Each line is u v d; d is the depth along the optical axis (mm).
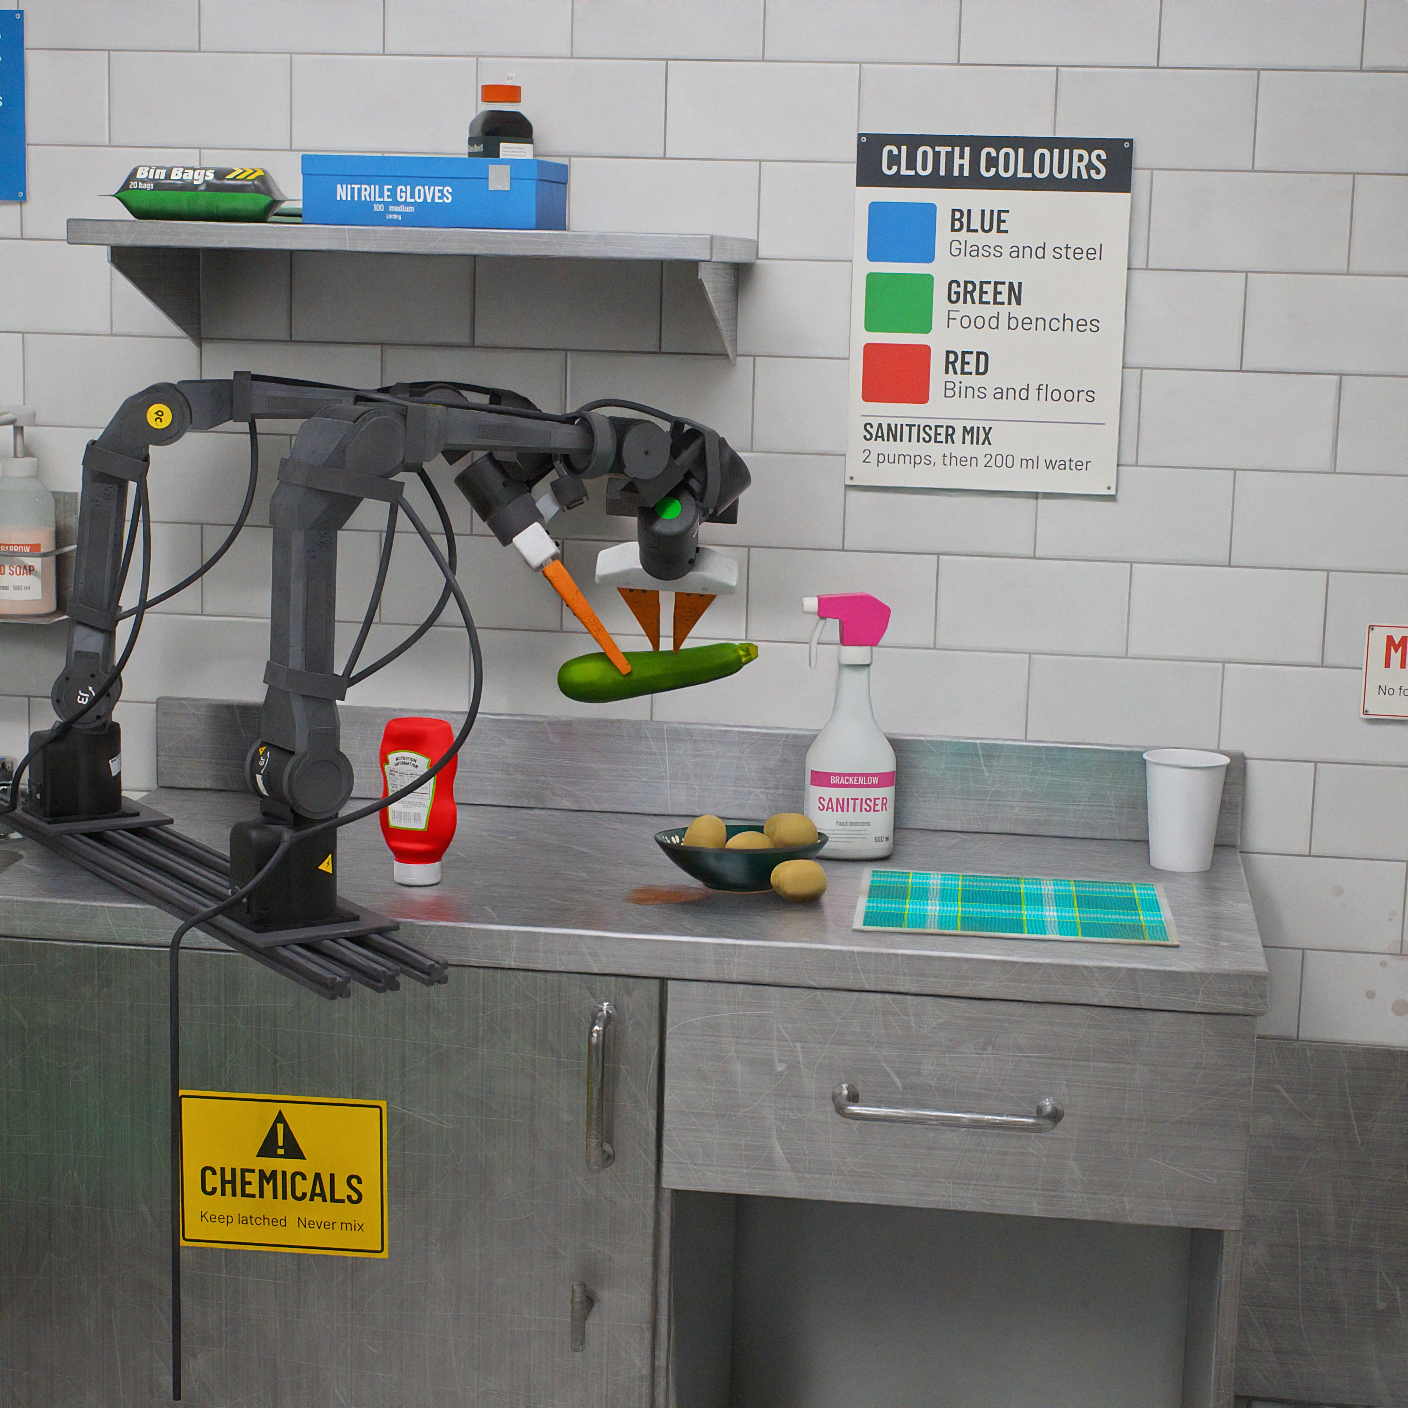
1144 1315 2884
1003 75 2712
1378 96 2664
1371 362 2706
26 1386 2525
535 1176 2419
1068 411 2748
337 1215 2451
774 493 2814
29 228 2881
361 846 2673
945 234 2736
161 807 2833
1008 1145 2352
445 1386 2464
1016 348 2745
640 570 2488
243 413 2601
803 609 2641
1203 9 2674
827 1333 2938
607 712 2877
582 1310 2390
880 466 2784
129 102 2844
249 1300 2478
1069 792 2796
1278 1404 2877
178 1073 2227
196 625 2927
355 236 2496
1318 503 2736
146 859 2526
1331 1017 2819
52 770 2616
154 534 2917
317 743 2215
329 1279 2463
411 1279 2452
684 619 2577
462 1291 2447
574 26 2765
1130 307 2731
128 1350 2504
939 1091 2353
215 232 2514
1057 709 2808
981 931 2385
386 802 2186
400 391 2622
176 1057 2223
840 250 2763
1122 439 2754
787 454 2805
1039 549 2784
